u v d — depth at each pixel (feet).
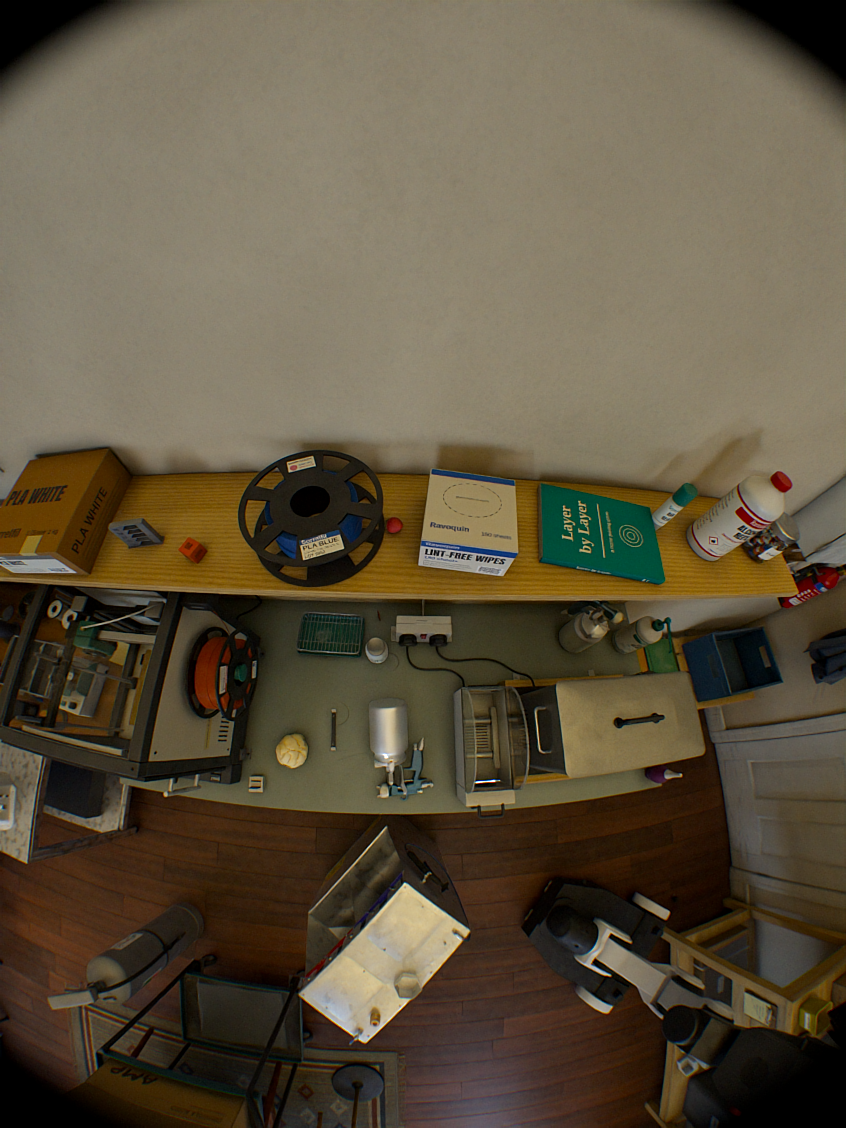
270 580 1.503
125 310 0.959
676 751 1.846
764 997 1.697
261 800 2.516
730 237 0.720
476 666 3.202
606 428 1.539
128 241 0.753
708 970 2.867
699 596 1.612
